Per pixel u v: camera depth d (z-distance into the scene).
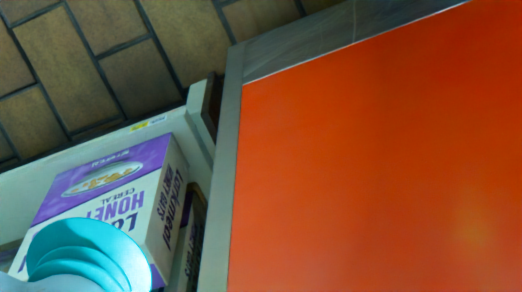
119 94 1.181
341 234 0.527
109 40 1.147
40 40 1.179
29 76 1.212
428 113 0.609
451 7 0.761
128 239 0.184
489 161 0.516
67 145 1.228
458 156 0.538
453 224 0.479
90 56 1.167
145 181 0.914
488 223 0.464
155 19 1.112
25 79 1.216
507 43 0.643
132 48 1.142
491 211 0.472
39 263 0.187
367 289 0.466
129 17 1.122
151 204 0.854
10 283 0.178
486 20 0.699
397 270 0.467
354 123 0.654
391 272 0.468
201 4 1.084
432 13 0.769
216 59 1.112
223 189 0.665
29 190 1.124
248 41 0.976
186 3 1.089
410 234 0.491
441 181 0.523
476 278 0.429
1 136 1.275
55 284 0.172
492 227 0.459
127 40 1.139
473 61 0.645
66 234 0.187
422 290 0.442
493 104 0.574
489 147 0.530
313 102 0.730
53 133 1.244
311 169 0.623
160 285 0.806
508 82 0.590
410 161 0.563
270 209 0.601
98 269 0.175
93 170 1.035
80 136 1.233
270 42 0.932
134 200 0.885
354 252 0.503
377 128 0.628
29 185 1.120
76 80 1.191
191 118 1.031
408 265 0.466
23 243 0.940
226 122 0.788
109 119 1.204
